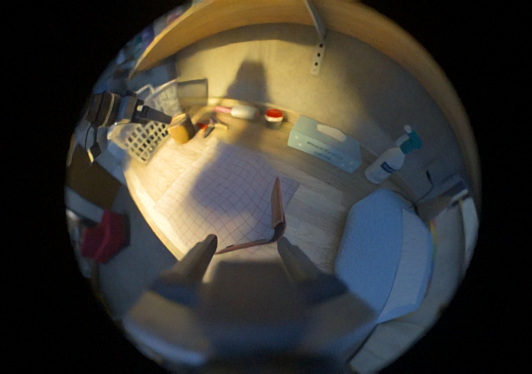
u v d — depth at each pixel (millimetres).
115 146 346
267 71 258
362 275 134
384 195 208
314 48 142
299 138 307
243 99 390
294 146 341
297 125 310
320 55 152
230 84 339
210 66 260
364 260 146
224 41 153
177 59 192
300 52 168
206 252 98
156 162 290
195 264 69
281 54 190
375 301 104
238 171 295
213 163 300
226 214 247
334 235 246
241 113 363
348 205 282
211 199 256
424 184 231
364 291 119
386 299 100
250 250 220
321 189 294
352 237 164
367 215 183
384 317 74
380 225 175
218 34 118
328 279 54
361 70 138
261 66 245
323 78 219
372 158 340
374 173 293
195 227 225
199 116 409
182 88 384
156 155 303
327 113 317
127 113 58
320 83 238
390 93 136
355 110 254
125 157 292
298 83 267
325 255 225
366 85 168
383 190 215
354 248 156
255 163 309
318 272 75
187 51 164
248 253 216
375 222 177
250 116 365
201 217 237
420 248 145
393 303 87
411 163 238
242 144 337
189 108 436
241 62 240
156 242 825
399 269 128
